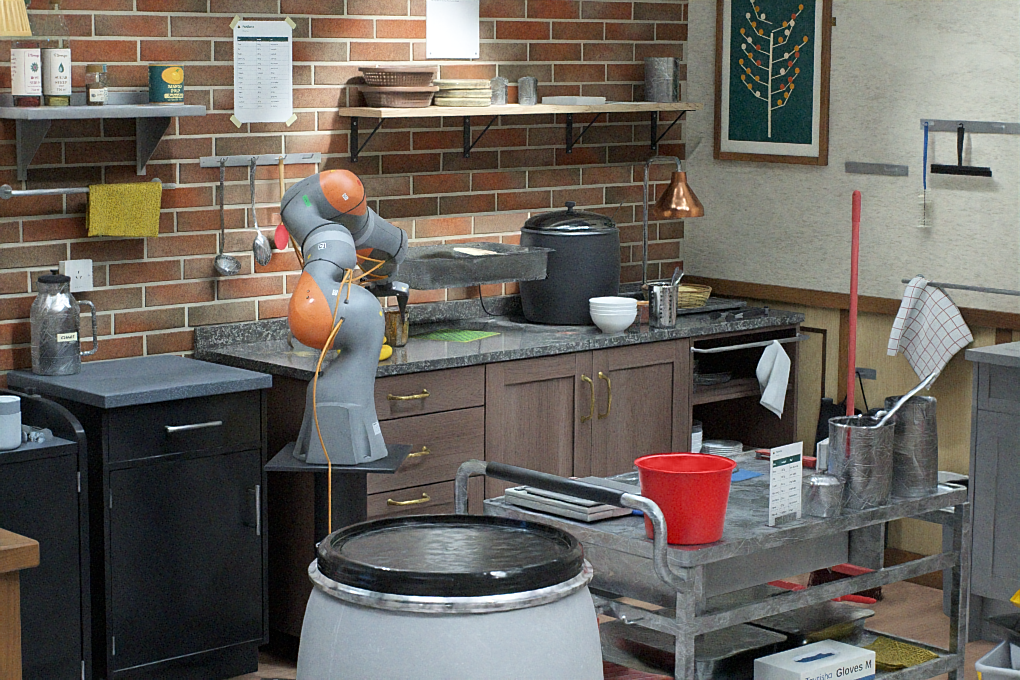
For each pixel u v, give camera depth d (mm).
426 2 6673
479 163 6901
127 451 5519
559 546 3397
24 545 2773
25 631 5171
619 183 7351
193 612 5717
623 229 7384
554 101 6969
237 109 6236
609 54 7246
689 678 3799
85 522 5247
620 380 6563
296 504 5914
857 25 6940
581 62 7165
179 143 6115
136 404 5494
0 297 5784
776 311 7136
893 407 4211
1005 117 6551
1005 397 6104
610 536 3898
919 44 6764
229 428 5730
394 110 6367
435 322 6797
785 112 7180
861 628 4447
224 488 5741
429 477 6065
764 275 7334
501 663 3180
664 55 7428
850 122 6997
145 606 5610
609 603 3924
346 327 5324
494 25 6883
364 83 6546
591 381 6416
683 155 7549
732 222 7420
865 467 4142
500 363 6203
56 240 5882
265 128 6313
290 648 6166
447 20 6734
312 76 6413
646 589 3946
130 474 5533
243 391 5748
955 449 6799
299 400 5859
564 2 7077
